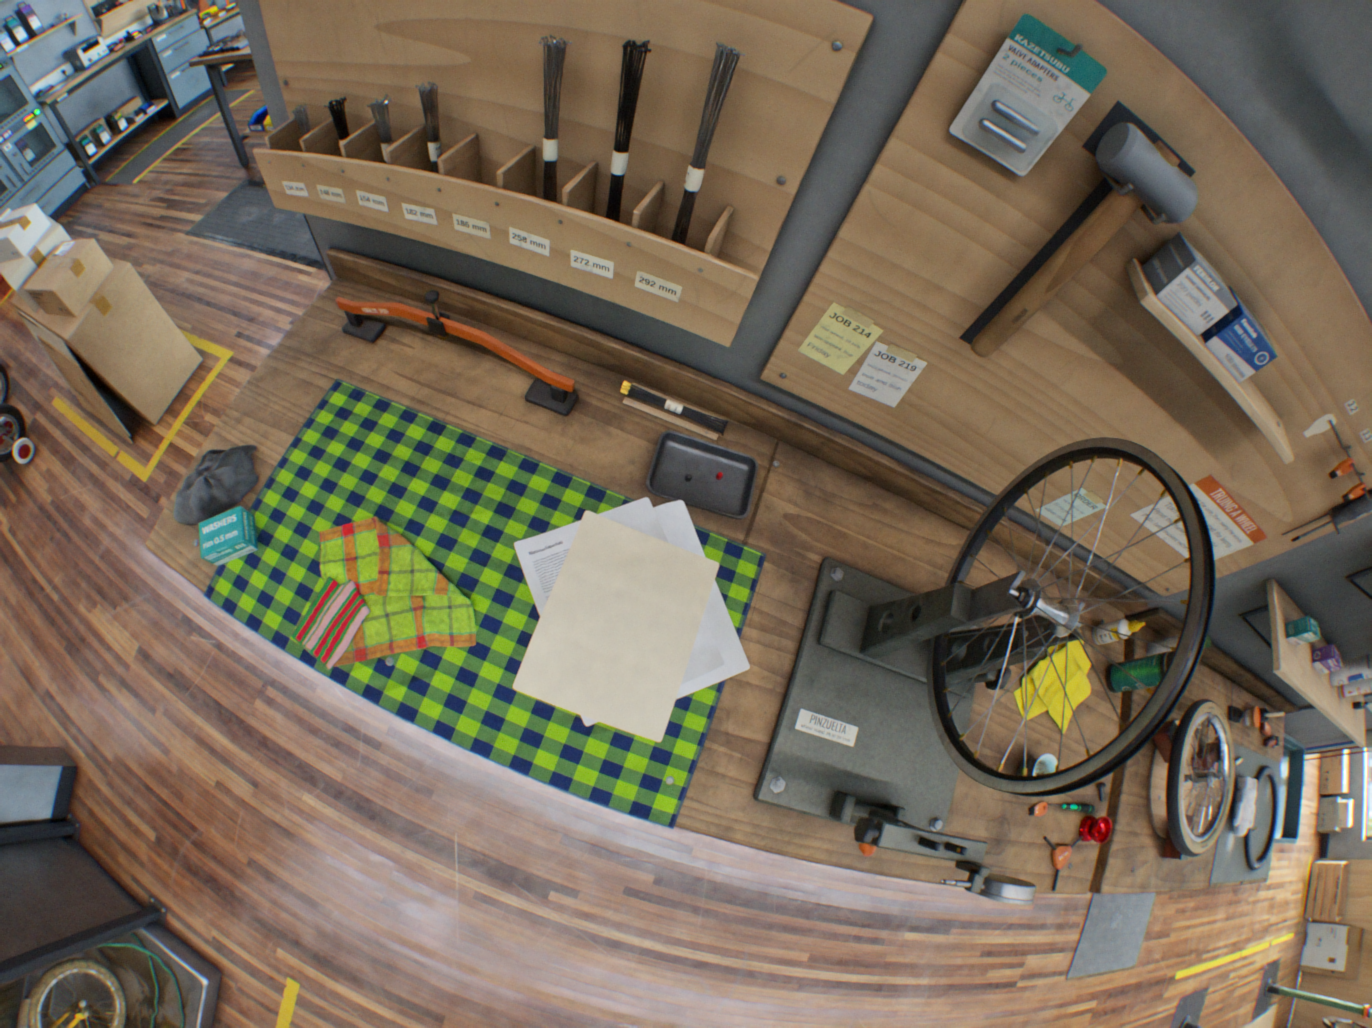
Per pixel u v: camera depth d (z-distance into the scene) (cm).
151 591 122.5
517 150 50.9
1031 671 79.5
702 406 85.8
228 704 119.0
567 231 51.4
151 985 66.7
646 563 74.1
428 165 54.4
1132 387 48.0
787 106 38.4
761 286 61.7
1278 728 94.4
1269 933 142.6
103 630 111.4
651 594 72.6
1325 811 185.5
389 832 118.9
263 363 73.2
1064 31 21.2
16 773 61.3
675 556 75.4
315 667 59.2
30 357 130.0
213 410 150.1
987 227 41.3
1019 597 47.4
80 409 132.9
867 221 46.7
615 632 69.6
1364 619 48.9
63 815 79.0
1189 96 19.1
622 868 129.0
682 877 130.9
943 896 139.5
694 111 41.6
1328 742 103.1
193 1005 70.2
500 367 81.7
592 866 127.7
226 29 217.9
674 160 47.6
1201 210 26.6
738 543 78.3
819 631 74.2
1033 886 42.1
